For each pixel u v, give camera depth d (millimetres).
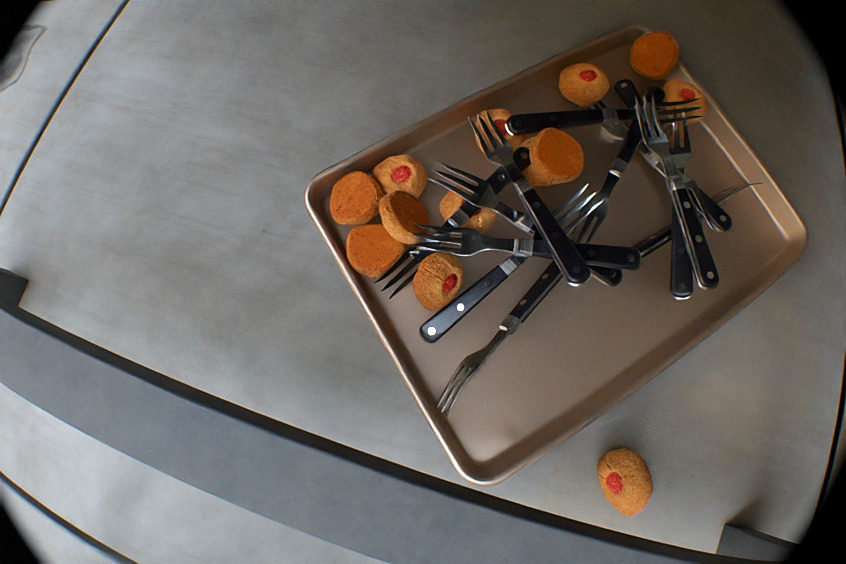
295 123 432
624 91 428
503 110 415
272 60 452
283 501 184
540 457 357
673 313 386
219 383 370
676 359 352
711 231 406
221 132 430
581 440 360
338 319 384
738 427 361
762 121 441
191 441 190
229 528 341
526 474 354
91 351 205
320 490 185
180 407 193
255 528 342
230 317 384
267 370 373
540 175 376
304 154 424
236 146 426
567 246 334
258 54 454
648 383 371
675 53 412
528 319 384
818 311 387
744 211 412
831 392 367
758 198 415
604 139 429
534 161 375
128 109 439
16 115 442
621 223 407
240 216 408
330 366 375
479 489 351
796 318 386
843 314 386
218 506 345
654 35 419
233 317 384
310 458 189
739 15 482
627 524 343
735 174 422
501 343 379
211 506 345
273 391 369
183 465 187
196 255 398
